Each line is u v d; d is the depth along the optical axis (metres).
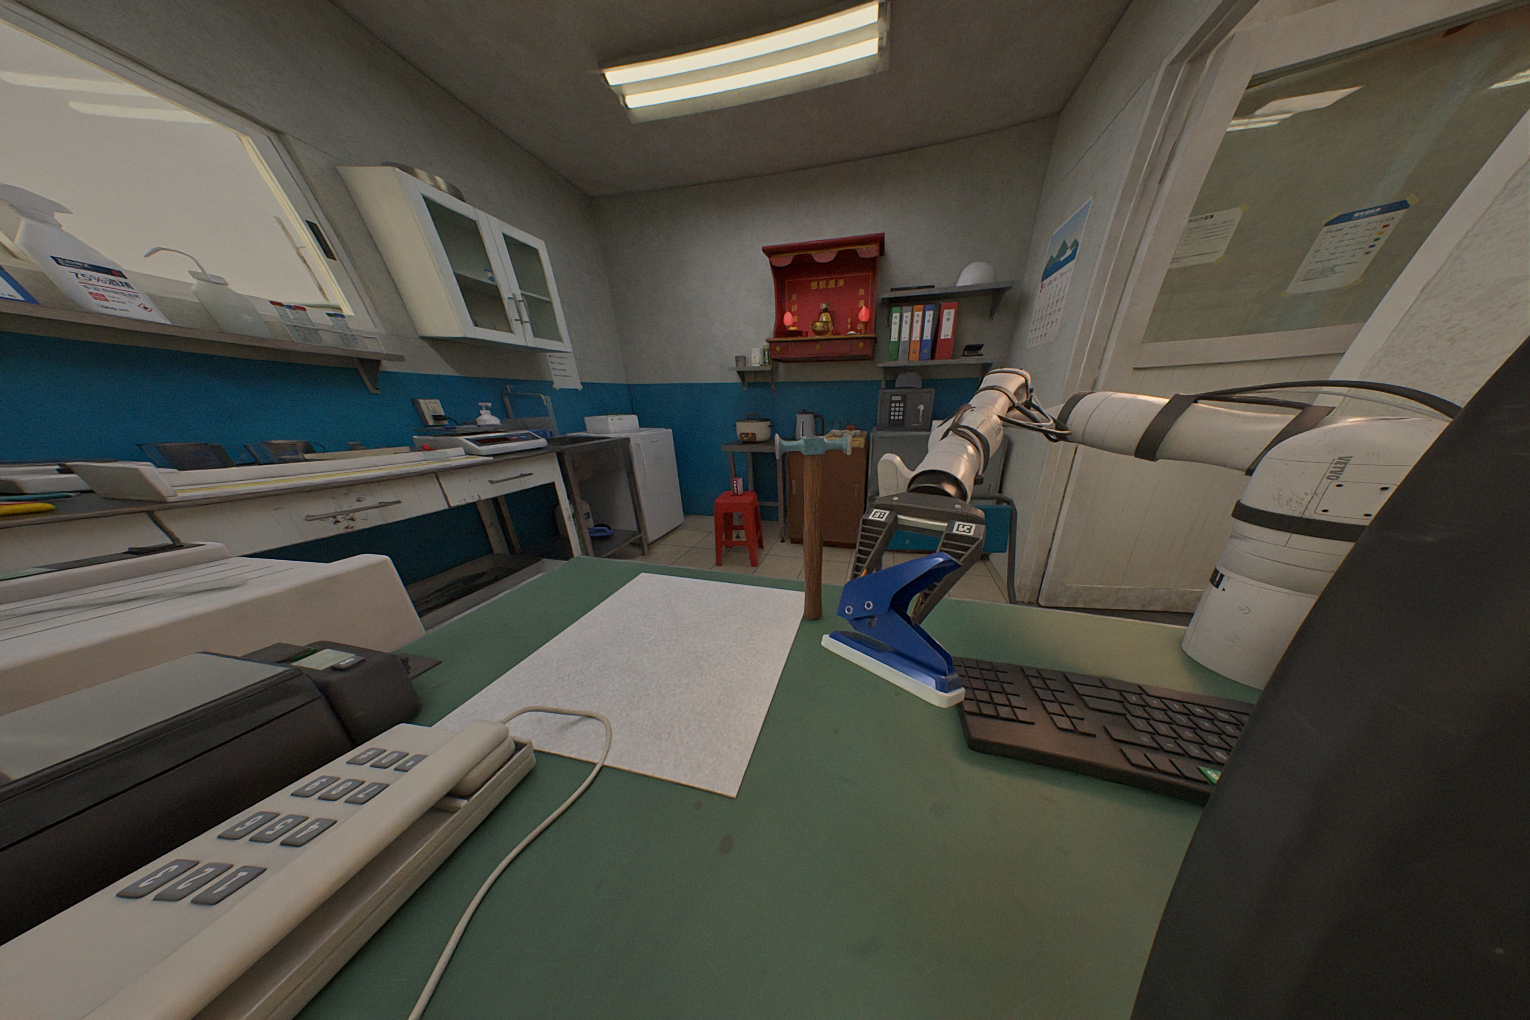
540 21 1.482
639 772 0.359
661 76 1.589
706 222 2.431
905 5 1.392
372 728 0.403
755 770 0.360
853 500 2.370
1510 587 0.074
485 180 1.954
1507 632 0.075
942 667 0.231
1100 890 0.286
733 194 2.342
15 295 1.057
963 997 0.240
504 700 0.447
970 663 0.473
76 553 0.856
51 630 0.496
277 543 1.026
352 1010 0.255
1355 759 0.090
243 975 0.254
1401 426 0.374
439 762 0.315
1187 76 1.221
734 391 2.775
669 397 2.920
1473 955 0.096
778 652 0.514
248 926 0.244
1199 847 0.122
